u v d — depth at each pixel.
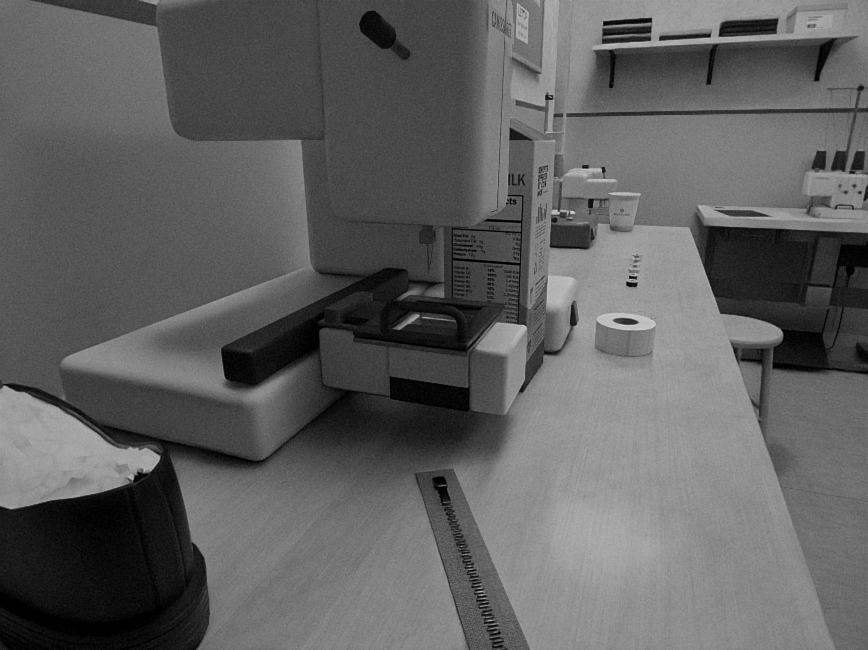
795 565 0.309
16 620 0.241
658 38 3.024
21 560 0.233
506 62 0.390
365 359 0.448
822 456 2.050
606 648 0.261
